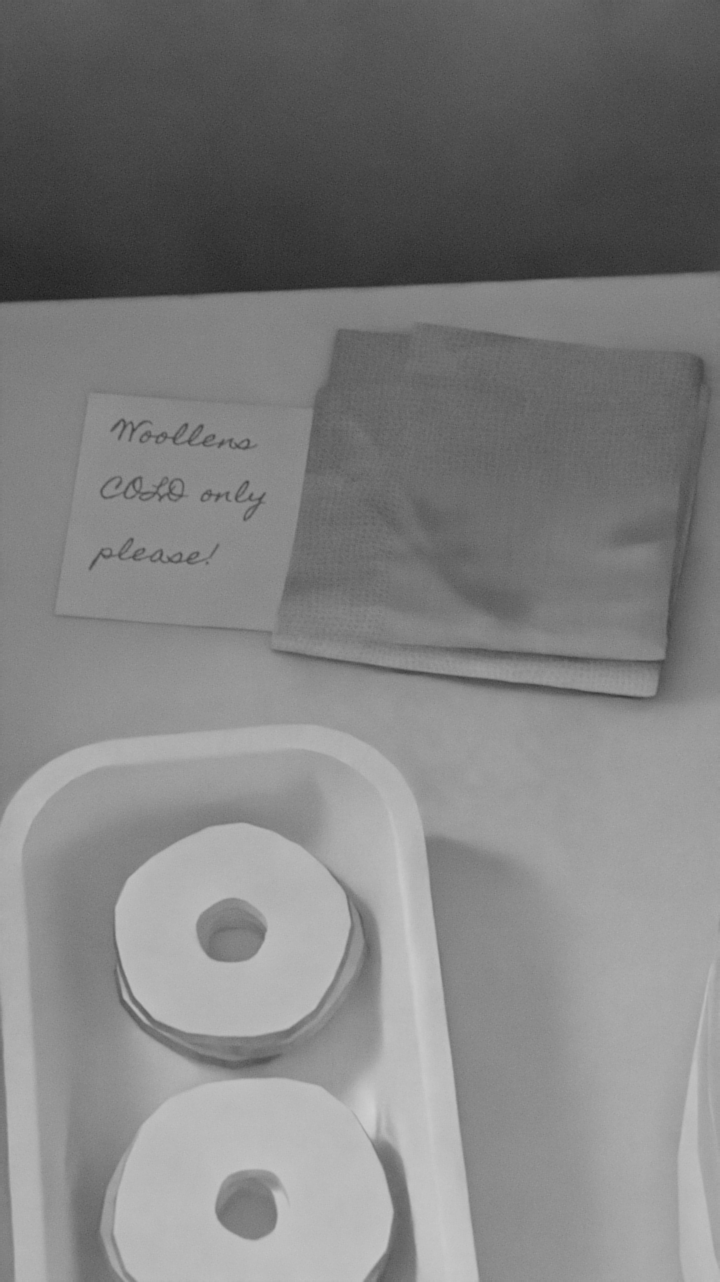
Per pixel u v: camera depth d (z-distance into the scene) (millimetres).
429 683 979
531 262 1231
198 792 937
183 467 1015
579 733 971
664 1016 928
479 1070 920
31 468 1016
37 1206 865
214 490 1011
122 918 919
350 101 1149
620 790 962
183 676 981
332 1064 917
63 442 1021
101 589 995
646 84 1149
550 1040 924
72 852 936
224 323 1042
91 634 988
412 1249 881
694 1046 923
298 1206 878
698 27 1125
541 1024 927
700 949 937
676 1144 909
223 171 1178
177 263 1221
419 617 974
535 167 1184
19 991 894
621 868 950
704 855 951
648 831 955
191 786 935
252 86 1140
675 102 1158
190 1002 906
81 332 1041
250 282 1233
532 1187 903
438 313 1043
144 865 927
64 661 984
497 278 1238
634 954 937
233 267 1225
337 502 1002
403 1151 893
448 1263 857
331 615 976
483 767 966
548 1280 891
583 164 1184
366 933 931
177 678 981
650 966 935
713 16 1121
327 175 1183
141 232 1205
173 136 1160
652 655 966
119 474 1014
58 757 928
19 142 1159
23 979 896
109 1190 887
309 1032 910
